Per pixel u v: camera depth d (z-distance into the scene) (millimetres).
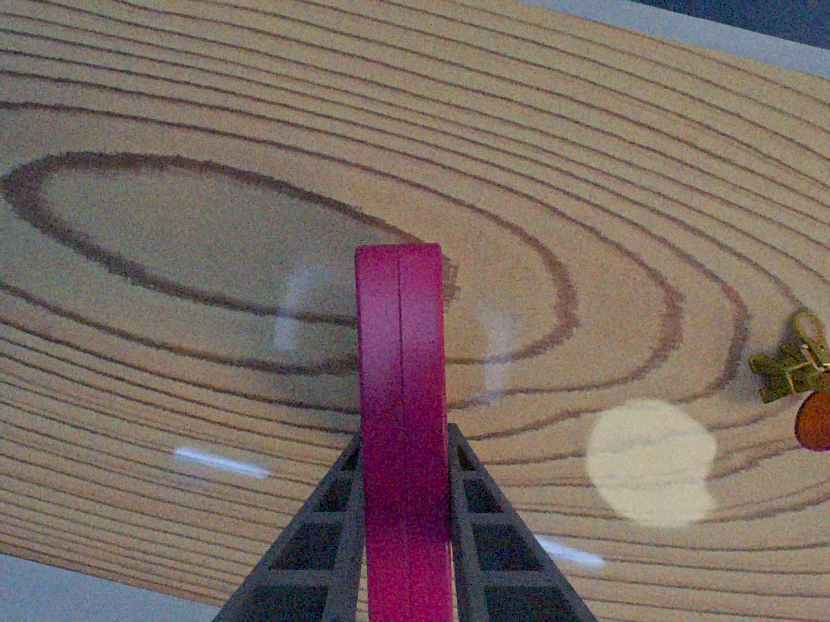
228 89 191
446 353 194
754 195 191
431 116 190
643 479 196
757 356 192
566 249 192
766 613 198
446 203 192
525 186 191
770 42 191
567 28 188
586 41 189
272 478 197
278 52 190
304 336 195
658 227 191
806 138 189
